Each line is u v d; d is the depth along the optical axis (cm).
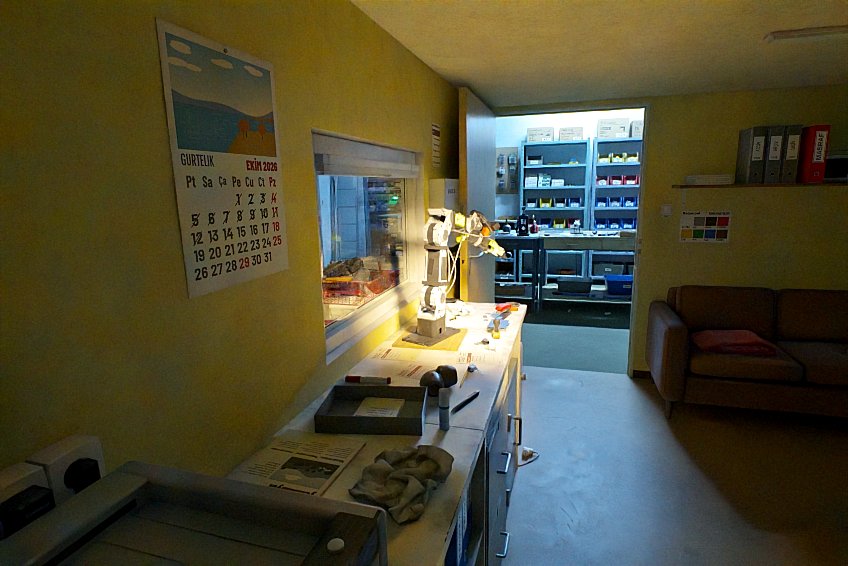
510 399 197.8
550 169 681.3
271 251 105.7
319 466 94.8
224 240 91.0
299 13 113.2
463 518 113.6
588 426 276.6
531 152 684.3
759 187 298.3
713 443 255.0
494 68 223.4
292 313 115.2
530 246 516.6
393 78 174.6
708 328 294.8
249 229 98.1
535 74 237.4
